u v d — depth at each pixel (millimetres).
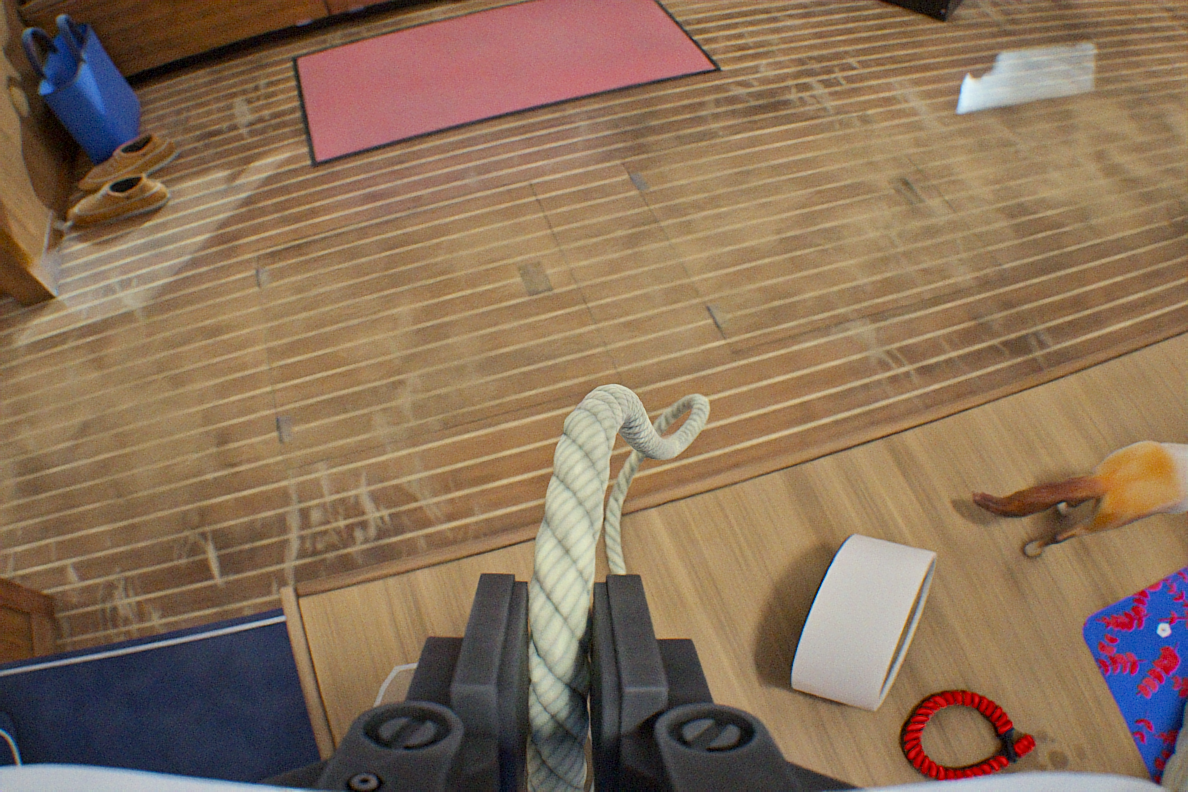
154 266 1665
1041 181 1637
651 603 510
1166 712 426
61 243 1732
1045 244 1535
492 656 93
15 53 1661
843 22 2006
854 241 1565
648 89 1869
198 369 1498
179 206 1767
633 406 181
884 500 537
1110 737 425
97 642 1194
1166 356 582
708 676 480
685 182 1682
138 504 1341
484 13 2110
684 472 1316
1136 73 1863
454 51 2010
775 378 1403
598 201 1666
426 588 525
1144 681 441
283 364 1490
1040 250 1527
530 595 119
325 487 1342
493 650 95
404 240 1643
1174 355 582
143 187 1712
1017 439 554
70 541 1304
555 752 115
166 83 2079
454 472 1344
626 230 1616
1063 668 457
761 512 540
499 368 1453
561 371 1441
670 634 498
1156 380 570
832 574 410
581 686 117
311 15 2042
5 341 1583
